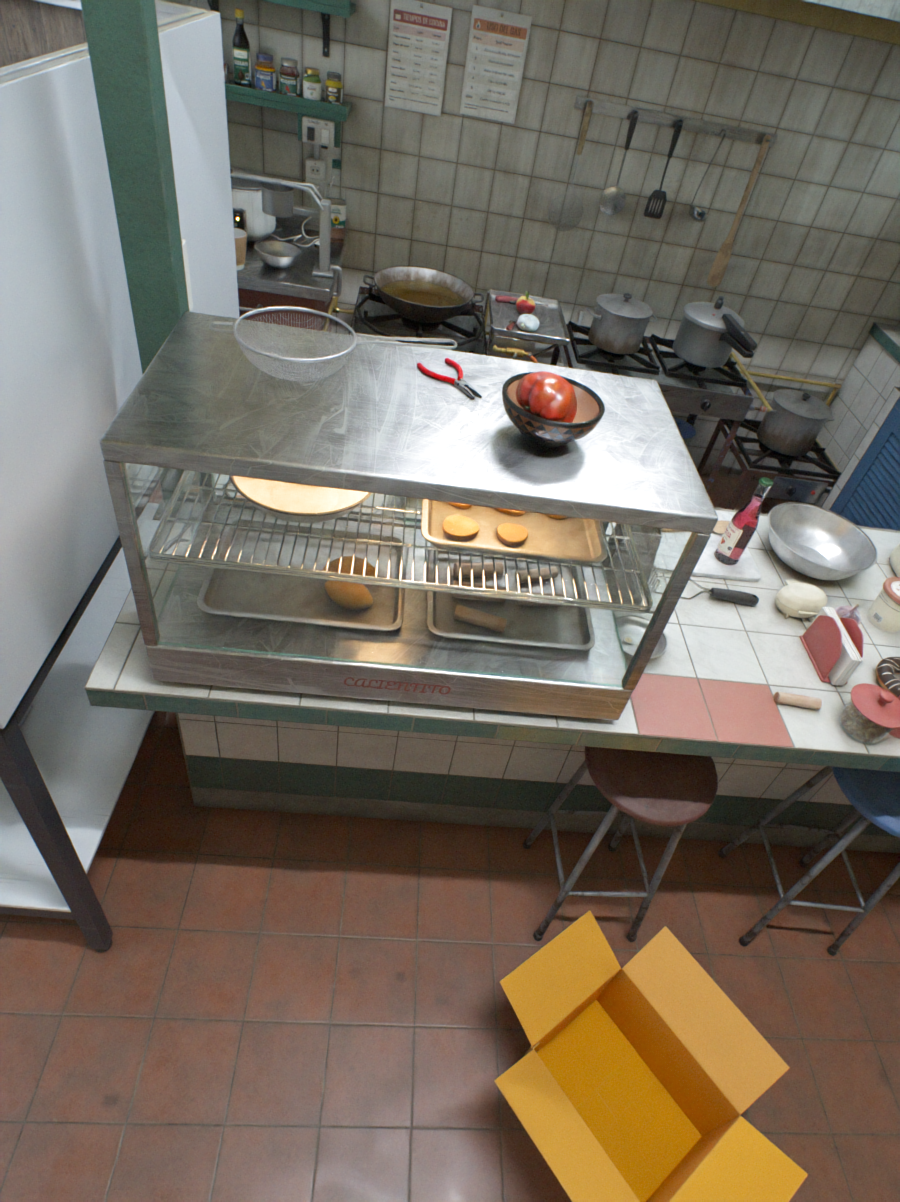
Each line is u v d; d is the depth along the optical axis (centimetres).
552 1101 142.5
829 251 303.2
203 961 172.5
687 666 141.1
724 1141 144.0
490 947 185.6
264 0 227.7
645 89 263.2
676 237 298.4
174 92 142.0
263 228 267.5
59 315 108.9
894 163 280.9
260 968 173.4
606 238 298.3
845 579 171.2
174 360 102.2
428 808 203.2
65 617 123.1
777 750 131.0
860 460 296.6
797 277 310.4
